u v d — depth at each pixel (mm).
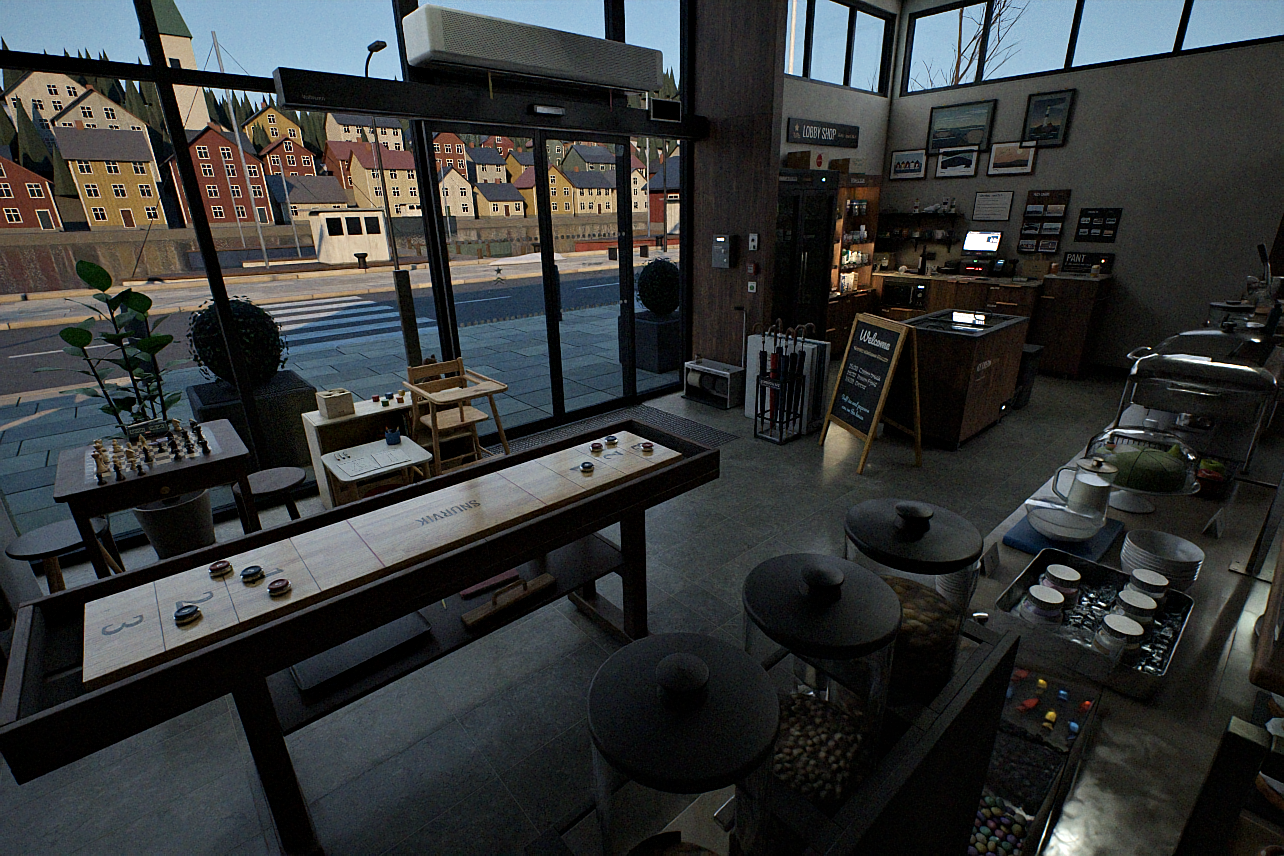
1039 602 1119
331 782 1893
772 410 4476
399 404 3624
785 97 5807
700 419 5043
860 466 3955
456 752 1990
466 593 2038
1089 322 5732
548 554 2280
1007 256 6501
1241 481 1792
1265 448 2022
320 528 1820
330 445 3637
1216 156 5128
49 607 1493
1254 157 4964
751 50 4531
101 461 2473
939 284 6555
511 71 3687
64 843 1724
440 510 1916
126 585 1588
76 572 3036
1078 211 5938
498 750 1994
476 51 3416
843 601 446
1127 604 1104
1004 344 4342
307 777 1911
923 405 4338
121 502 2392
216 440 2766
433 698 2212
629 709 355
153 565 1622
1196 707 1002
